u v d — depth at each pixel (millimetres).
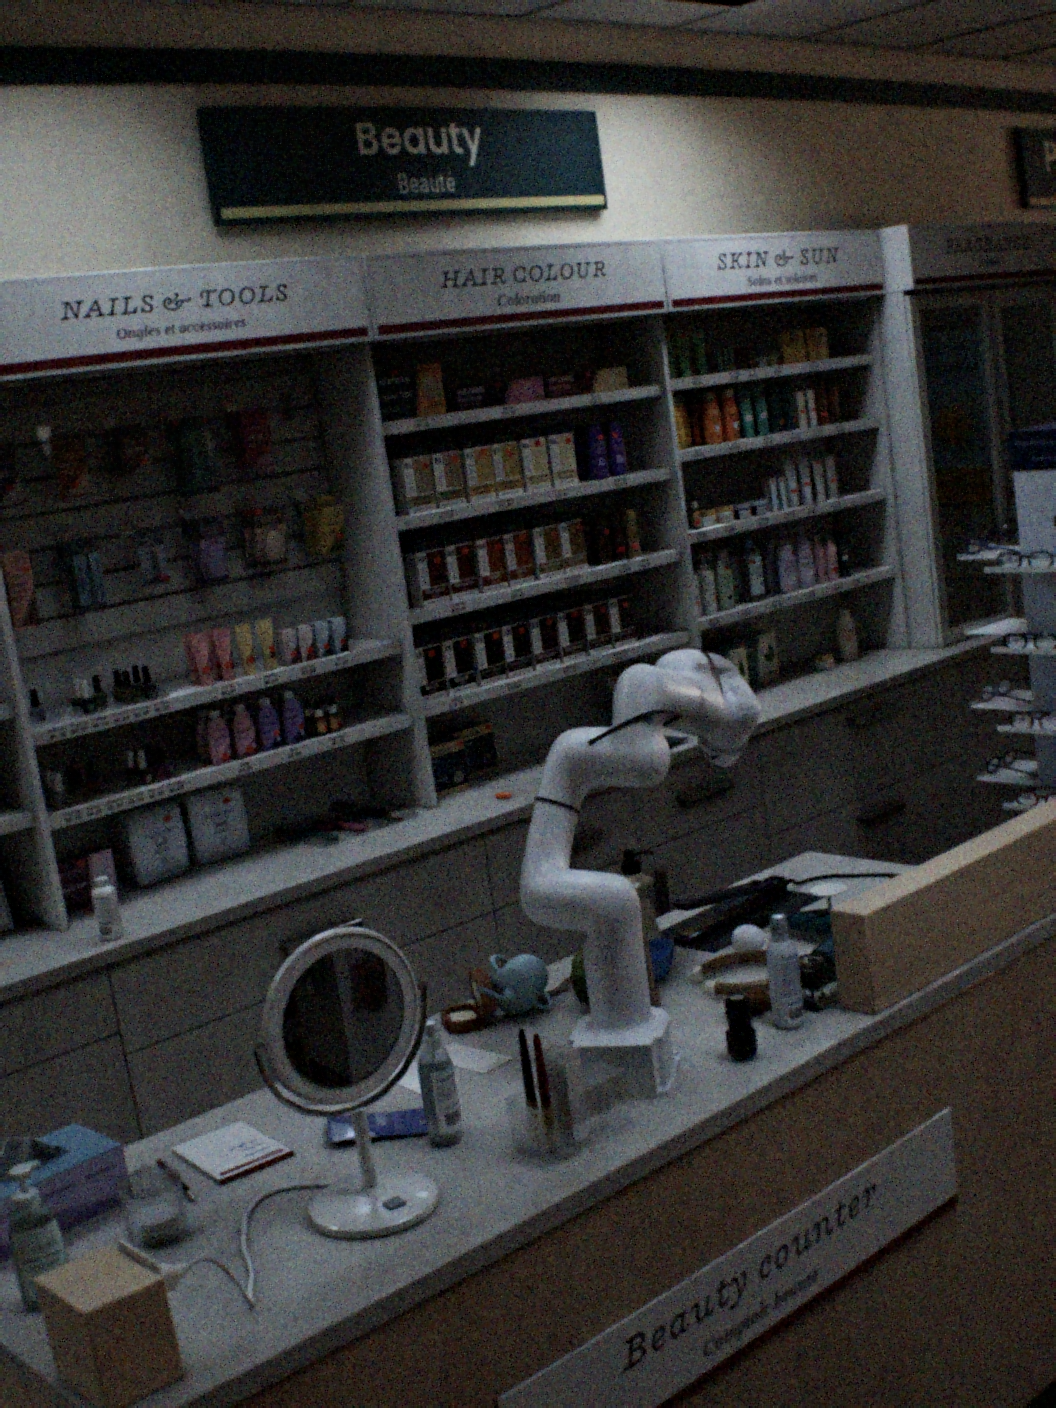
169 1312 1607
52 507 3594
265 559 3865
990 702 3528
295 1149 2125
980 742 5307
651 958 2619
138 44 3706
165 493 3792
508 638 4258
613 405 4694
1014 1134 2563
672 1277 2045
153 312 3442
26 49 3514
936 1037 2400
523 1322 1879
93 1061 3278
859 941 2296
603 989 2167
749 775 4556
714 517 4749
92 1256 1658
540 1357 1900
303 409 4015
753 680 5051
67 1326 1586
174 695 3614
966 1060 2457
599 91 4656
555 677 4338
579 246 4235
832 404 5093
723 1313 2107
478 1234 1843
